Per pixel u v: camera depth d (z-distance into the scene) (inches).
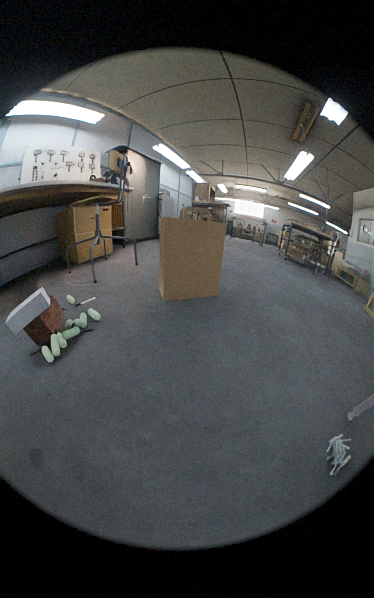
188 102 31.32
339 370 11.63
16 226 31.67
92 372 13.68
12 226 29.54
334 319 24.77
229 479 4.60
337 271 91.60
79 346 16.66
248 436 8.22
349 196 54.25
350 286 72.31
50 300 17.42
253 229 182.52
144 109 37.52
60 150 27.50
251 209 261.77
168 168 117.43
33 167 21.17
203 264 27.96
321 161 41.26
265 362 16.20
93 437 7.30
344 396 7.44
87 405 10.04
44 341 14.92
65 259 57.13
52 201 39.61
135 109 35.88
